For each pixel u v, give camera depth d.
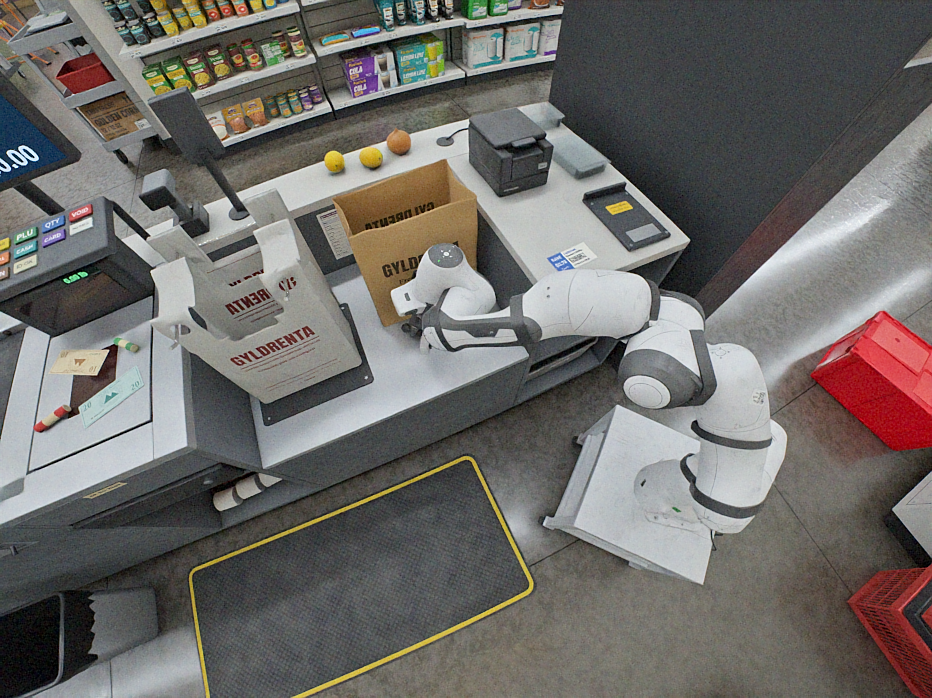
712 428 0.494
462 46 2.695
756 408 0.443
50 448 0.594
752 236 0.743
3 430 0.614
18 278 0.568
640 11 0.721
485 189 0.882
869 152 0.624
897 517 1.134
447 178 0.876
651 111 0.826
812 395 1.443
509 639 1.090
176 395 0.643
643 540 0.823
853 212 2.027
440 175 0.863
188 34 1.789
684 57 0.683
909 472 1.254
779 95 0.556
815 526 1.189
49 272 0.582
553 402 1.488
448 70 2.751
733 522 0.509
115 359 0.687
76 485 0.560
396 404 0.918
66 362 0.686
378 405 0.918
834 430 1.361
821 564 1.126
